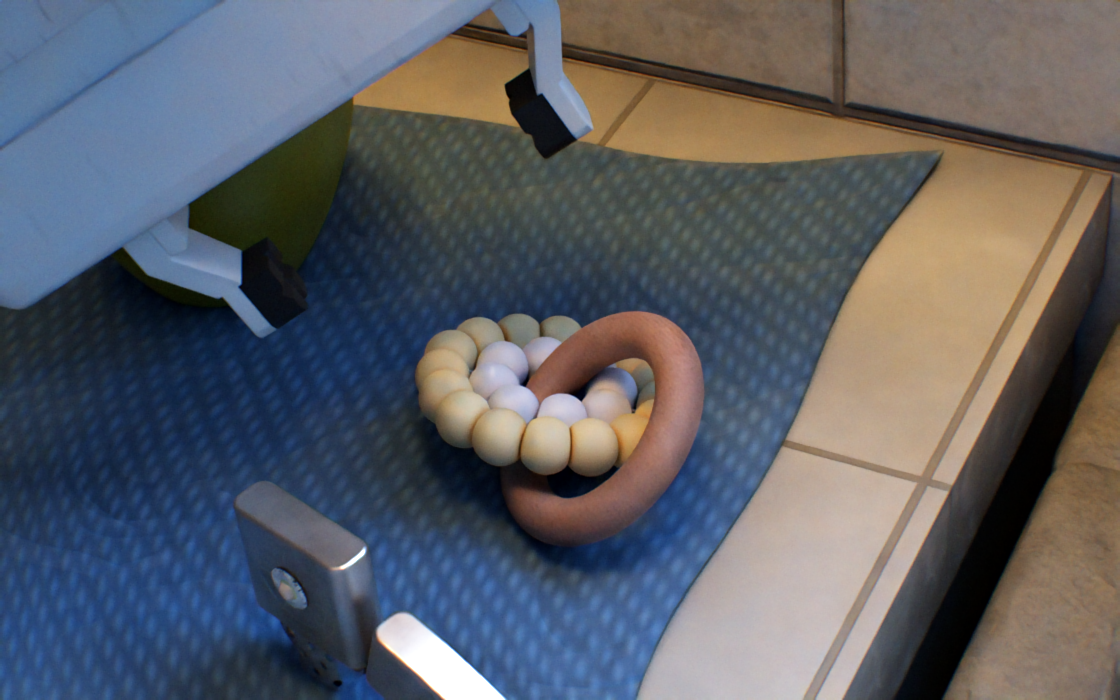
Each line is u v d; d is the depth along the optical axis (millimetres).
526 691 564
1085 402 690
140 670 582
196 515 624
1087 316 750
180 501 628
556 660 571
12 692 579
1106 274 736
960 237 688
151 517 625
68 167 551
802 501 608
